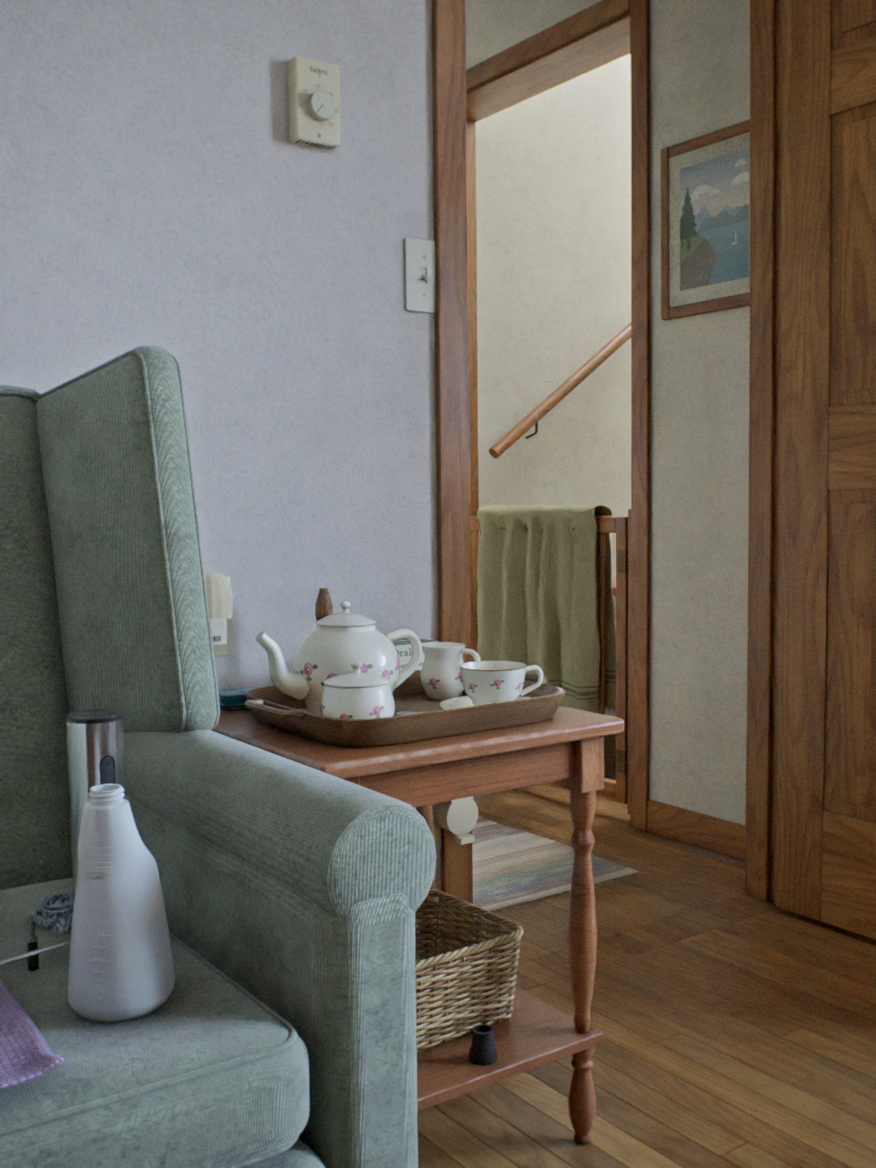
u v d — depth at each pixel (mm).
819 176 2251
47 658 1411
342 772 1265
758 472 2461
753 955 2197
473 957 1514
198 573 1302
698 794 2899
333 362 1767
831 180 2234
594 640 3188
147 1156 848
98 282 1553
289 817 1010
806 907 2363
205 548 1663
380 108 1791
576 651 3212
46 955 1086
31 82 1488
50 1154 807
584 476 4142
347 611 1534
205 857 1139
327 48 1732
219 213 1648
